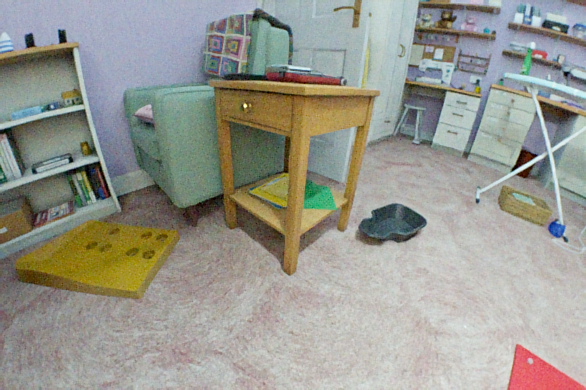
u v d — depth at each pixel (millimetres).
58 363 424
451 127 2263
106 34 833
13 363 375
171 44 1082
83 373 424
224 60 1013
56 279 615
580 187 1435
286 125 544
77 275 638
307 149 558
